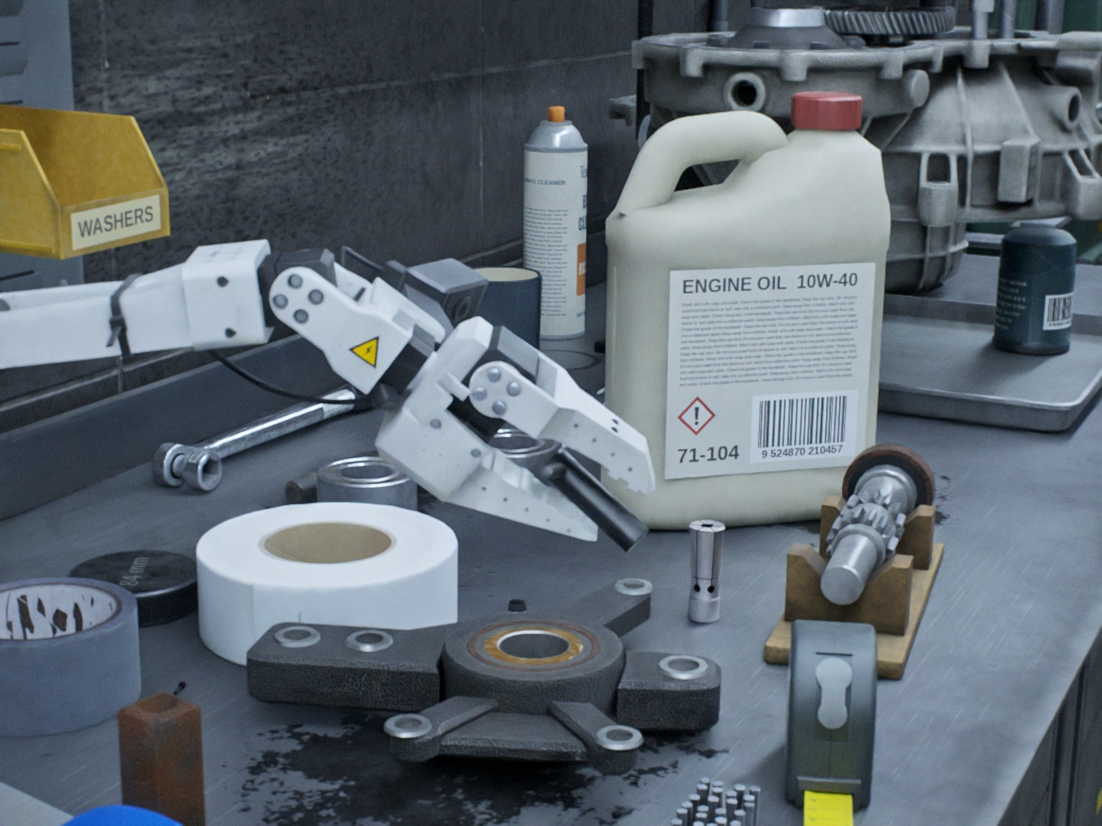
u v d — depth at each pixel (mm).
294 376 1595
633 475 737
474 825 853
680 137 1235
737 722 968
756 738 949
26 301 735
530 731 887
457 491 739
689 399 1242
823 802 863
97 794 879
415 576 1032
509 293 1678
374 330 701
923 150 1538
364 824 853
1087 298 2114
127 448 1396
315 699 949
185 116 1448
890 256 2026
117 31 1361
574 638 962
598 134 2169
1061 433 1538
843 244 1244
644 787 893
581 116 2120
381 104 1715
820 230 1236
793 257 1236
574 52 2081
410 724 882
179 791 743
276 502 1329
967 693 1008
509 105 1952
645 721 933
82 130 1173
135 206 1128
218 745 933
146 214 1139
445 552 1067
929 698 1001
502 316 1683
